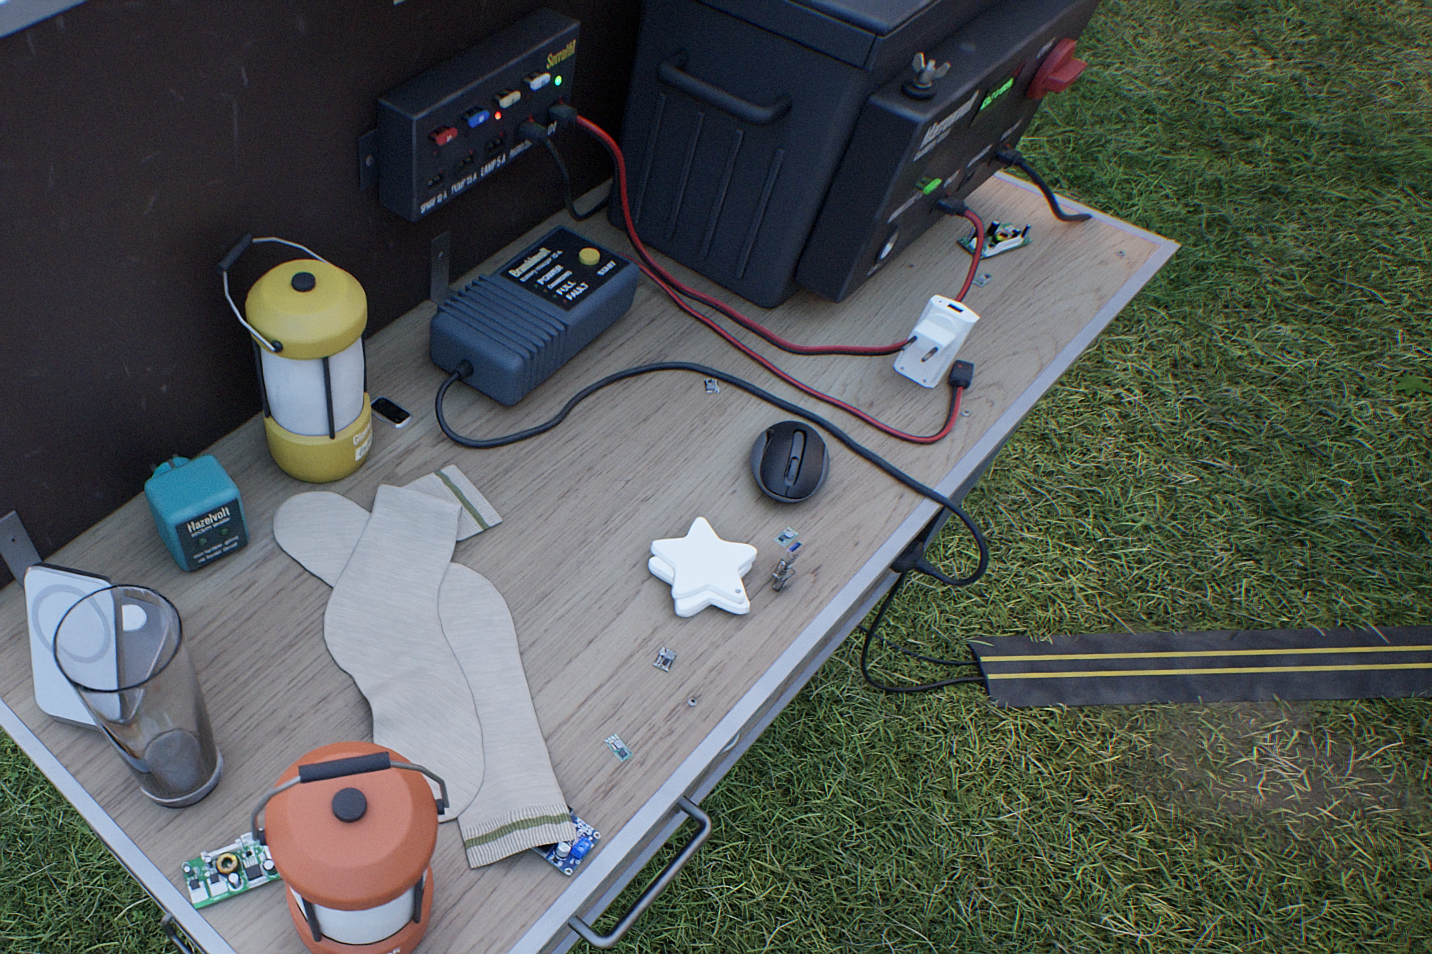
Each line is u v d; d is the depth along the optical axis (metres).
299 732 0.636
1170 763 1.441
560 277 0.791
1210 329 1.931
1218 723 1.475
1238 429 1.783
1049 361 0.813
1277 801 1.409
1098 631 1.565
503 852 0.583
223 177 0.613
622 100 0.886
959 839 1.383
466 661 0.659
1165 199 2.155
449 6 0.662
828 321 0.842
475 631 0.672
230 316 0.695
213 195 0.616
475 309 0.772
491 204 0.839
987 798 1.415
